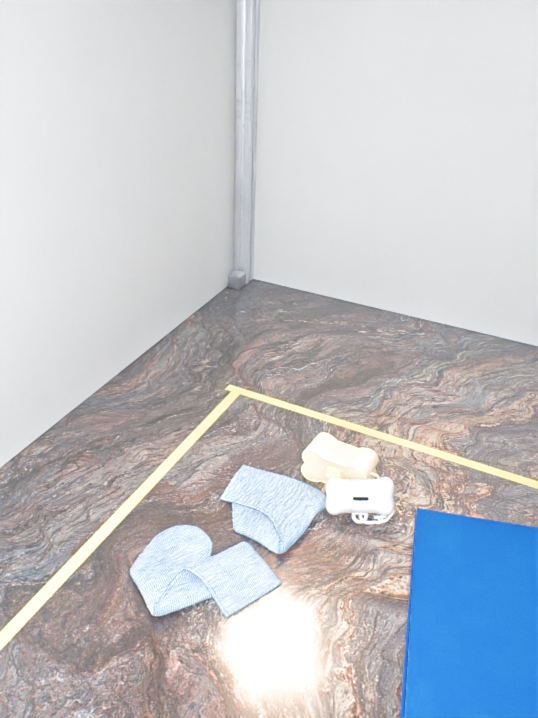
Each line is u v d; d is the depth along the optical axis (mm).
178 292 1191
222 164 1218
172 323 1199
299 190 1262
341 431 976
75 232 902
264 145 1250
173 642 677
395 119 1128
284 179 1264
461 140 1099
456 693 561
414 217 1191
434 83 1077
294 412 1011
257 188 1297
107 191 941
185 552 772
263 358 1137
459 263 1195
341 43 1109
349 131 1170
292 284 1363
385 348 1179
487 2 995
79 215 901
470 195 1133
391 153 1157
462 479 898
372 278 1281
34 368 896
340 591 737
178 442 942
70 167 862
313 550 785
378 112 1135
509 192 1104
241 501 840
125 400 1022
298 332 1216
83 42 827
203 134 1134
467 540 663
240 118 1214
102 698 625
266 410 1013
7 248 799
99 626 689
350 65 1119
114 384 1056
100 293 986
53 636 678
